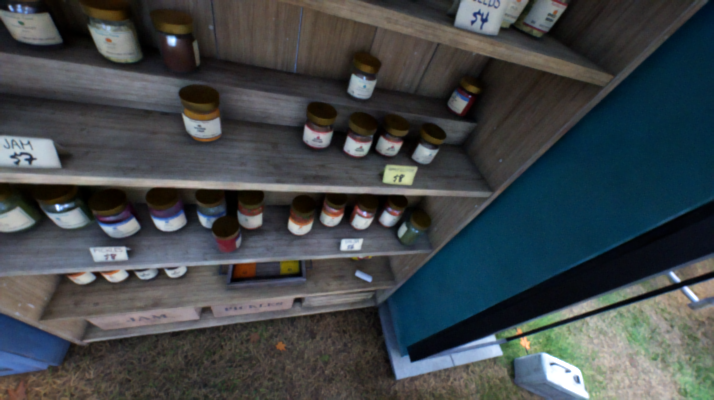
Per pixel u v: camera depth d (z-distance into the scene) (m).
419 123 0.731
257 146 0.580
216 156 0.529
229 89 0.556
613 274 0.514
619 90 0.515
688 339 1.963
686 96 0.432
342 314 1.386
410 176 0.628
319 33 0.611
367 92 0.644
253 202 0.729
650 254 0.466
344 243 0.841
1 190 0.570
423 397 1.247
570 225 0.589
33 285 0.783
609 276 0.520
